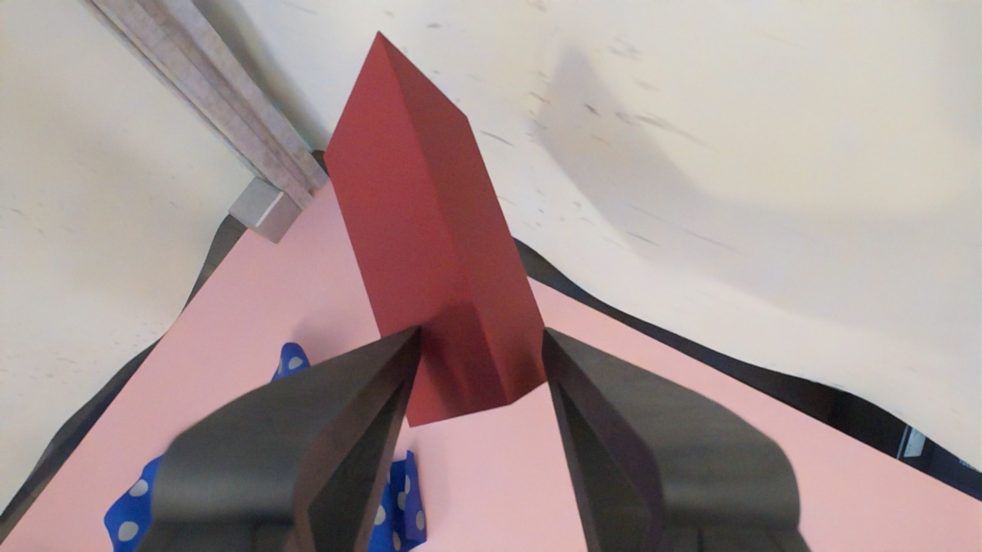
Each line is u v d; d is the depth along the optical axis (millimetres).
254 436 73
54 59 308
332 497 104
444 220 123
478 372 124
